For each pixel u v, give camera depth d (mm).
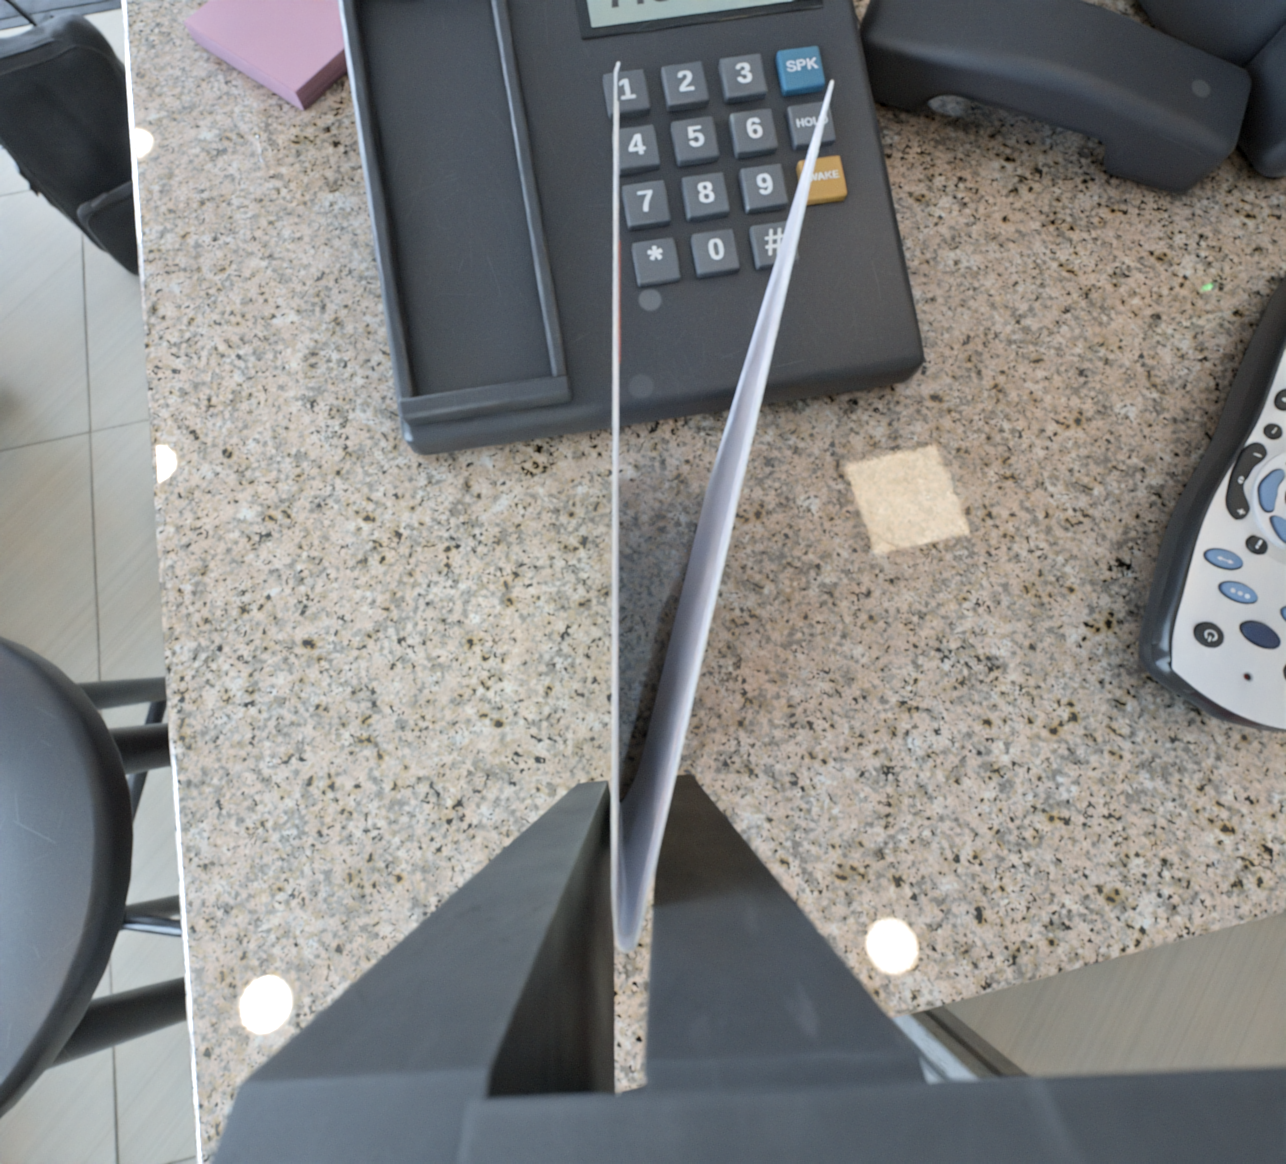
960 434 282
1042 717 252
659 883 81
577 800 127
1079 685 255
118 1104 991
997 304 299
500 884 86
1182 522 250
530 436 273
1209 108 284
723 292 267
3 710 415
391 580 268
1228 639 231
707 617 85
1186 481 276
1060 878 237
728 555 270
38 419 1288
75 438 1276
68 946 380
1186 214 310
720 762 249
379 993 61
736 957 62
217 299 304
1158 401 285
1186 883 236
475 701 255
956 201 314
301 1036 56
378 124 269
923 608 263
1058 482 276
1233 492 246
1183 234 307
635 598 265
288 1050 54
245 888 239
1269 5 285
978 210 312
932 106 328
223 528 275
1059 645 259
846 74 275
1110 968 1024
